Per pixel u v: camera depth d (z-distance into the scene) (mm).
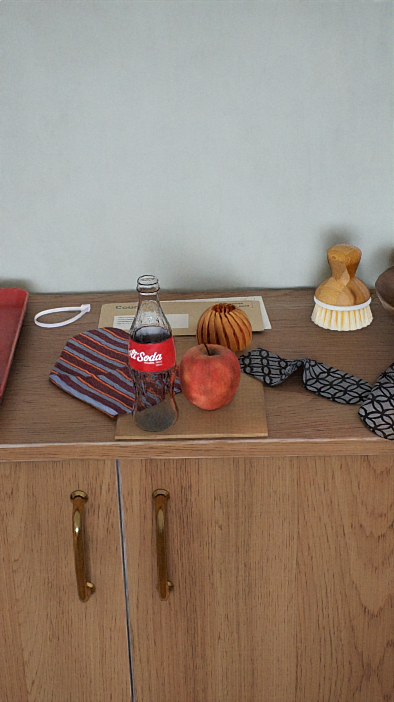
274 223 1562
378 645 1349
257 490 1252
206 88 1479
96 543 1285
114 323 1488
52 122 1501
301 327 1469
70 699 1391
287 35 1448
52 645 1353
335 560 1294
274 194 1544
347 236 1570
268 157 1520
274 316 1503
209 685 1379
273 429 1230
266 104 1488
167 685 1380
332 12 1435
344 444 1211
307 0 1429
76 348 1420
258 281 1601
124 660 1362
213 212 1556
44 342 1448
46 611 1330
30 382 1347
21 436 1230
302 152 1517
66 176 1534
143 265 1592
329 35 1448
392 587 1311
